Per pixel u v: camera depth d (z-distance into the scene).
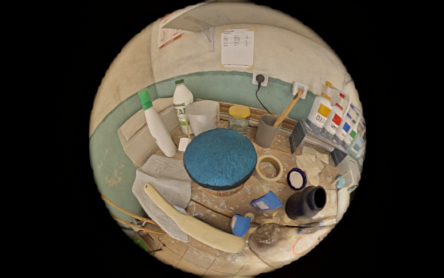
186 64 0.371
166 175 0.254
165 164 0.286
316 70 0.166
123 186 0.355
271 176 0.264
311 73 0.192
